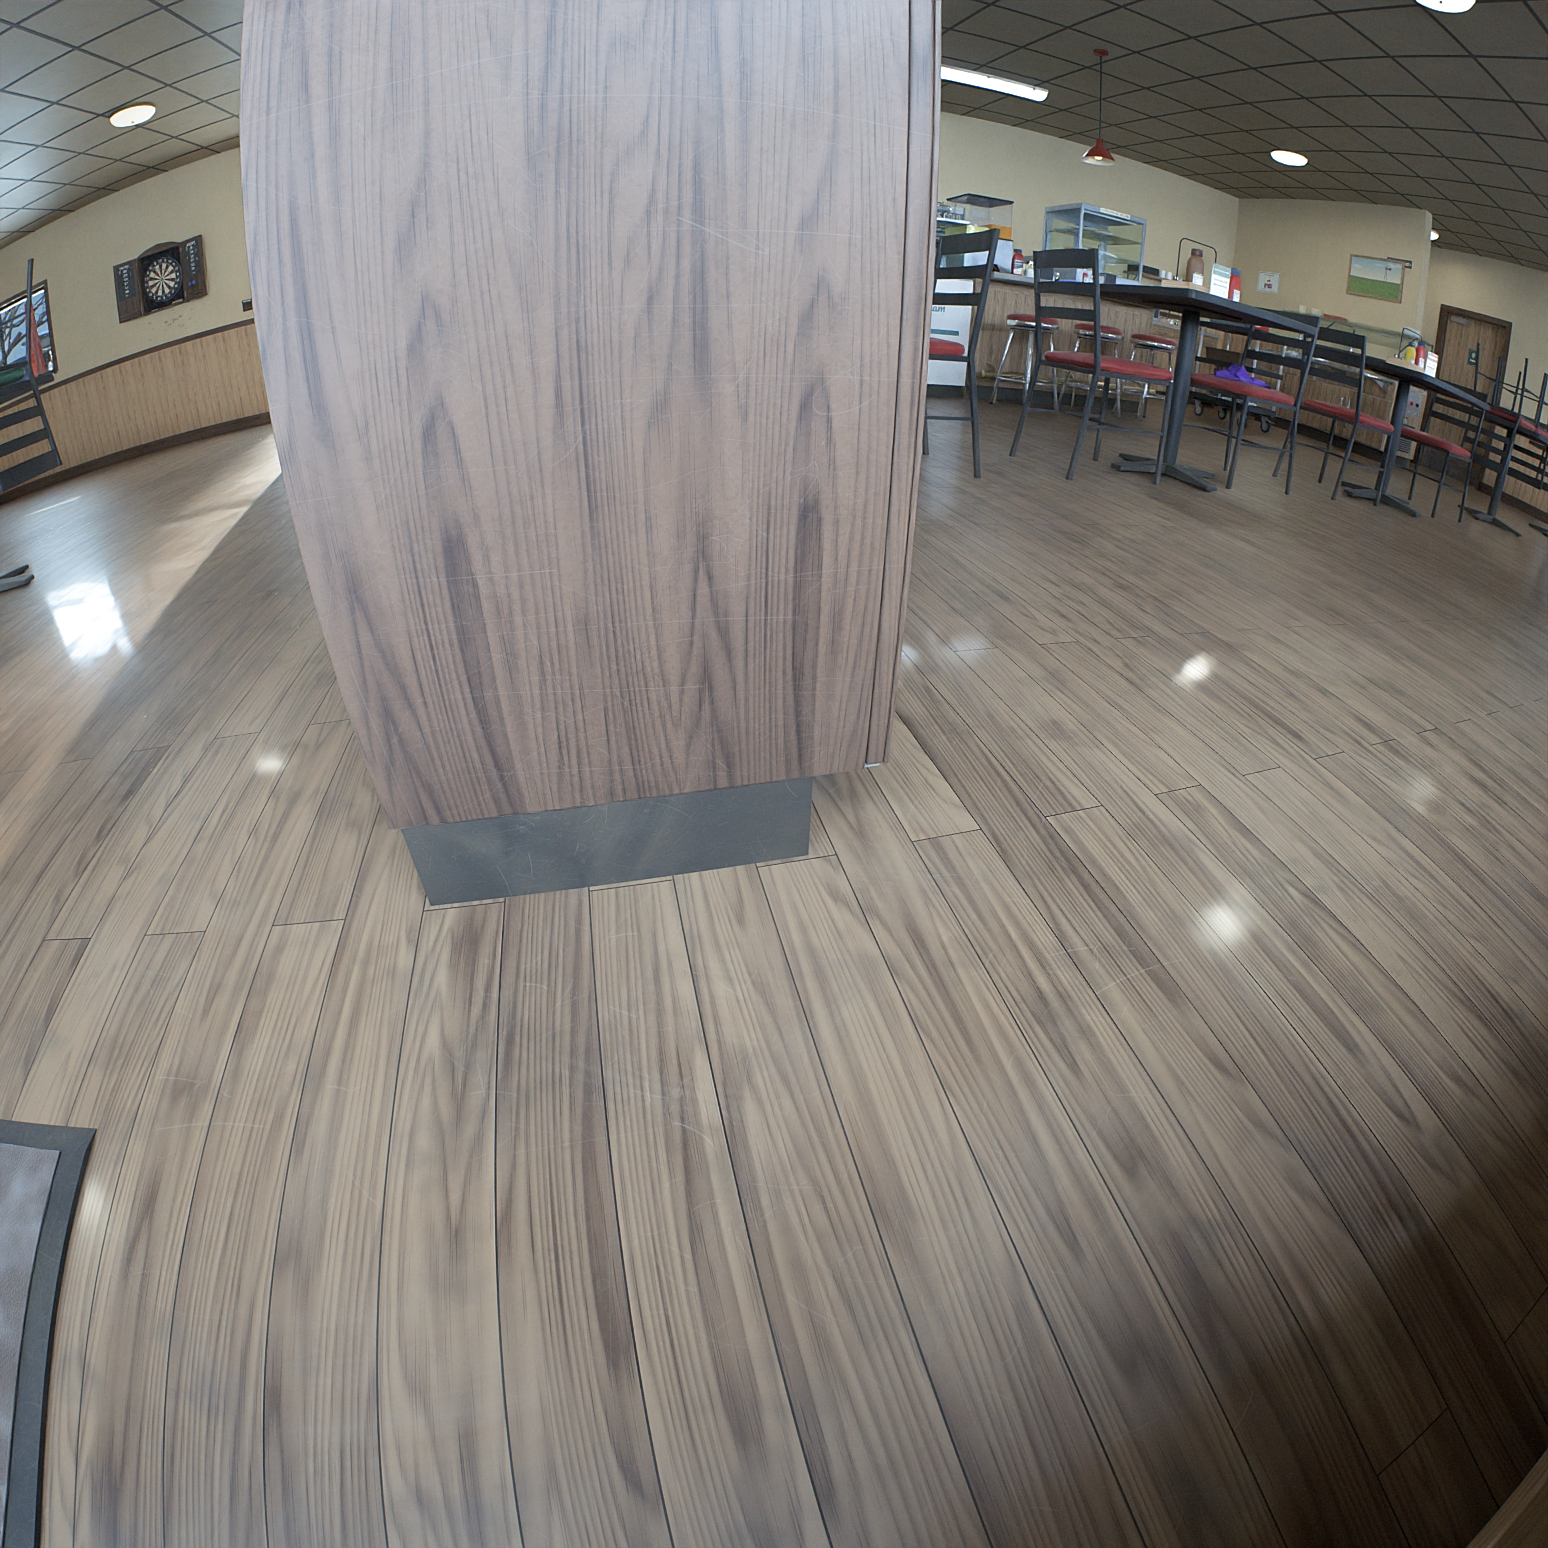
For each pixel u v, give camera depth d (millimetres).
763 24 311
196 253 4434
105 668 1105
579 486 461
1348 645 1197
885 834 732
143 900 607
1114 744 876
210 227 4420
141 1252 314
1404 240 4280
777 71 332
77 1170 344
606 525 481
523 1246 380
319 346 365
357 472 416
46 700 1000
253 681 1031
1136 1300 336
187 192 4128
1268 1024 504
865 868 689
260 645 1153
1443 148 2482
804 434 476
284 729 903
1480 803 744
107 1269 292
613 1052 513
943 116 5386
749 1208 411
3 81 1218
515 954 591
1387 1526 139
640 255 386
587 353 413
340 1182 400
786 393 457
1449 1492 135
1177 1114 447
